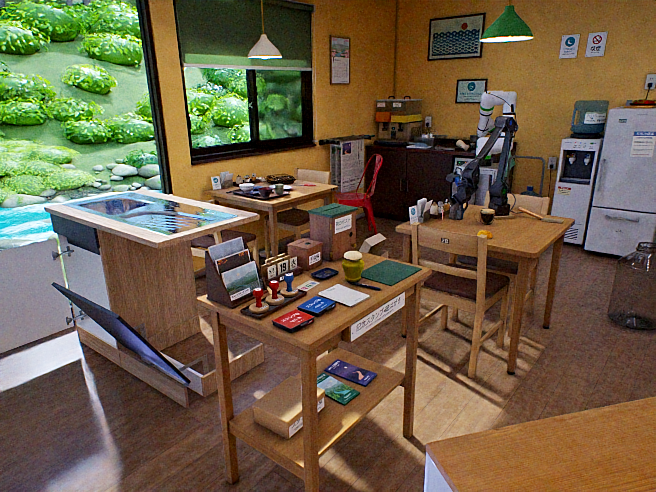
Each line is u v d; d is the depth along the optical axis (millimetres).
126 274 2612
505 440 996
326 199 3923
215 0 3619
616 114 3928
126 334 2191
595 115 4249
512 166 4923
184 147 3637
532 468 925
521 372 2598
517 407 2319
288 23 4228
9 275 2599
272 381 2544
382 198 5537
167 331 2877
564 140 4406
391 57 5572
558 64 4600
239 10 3801
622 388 2461
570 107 4628
